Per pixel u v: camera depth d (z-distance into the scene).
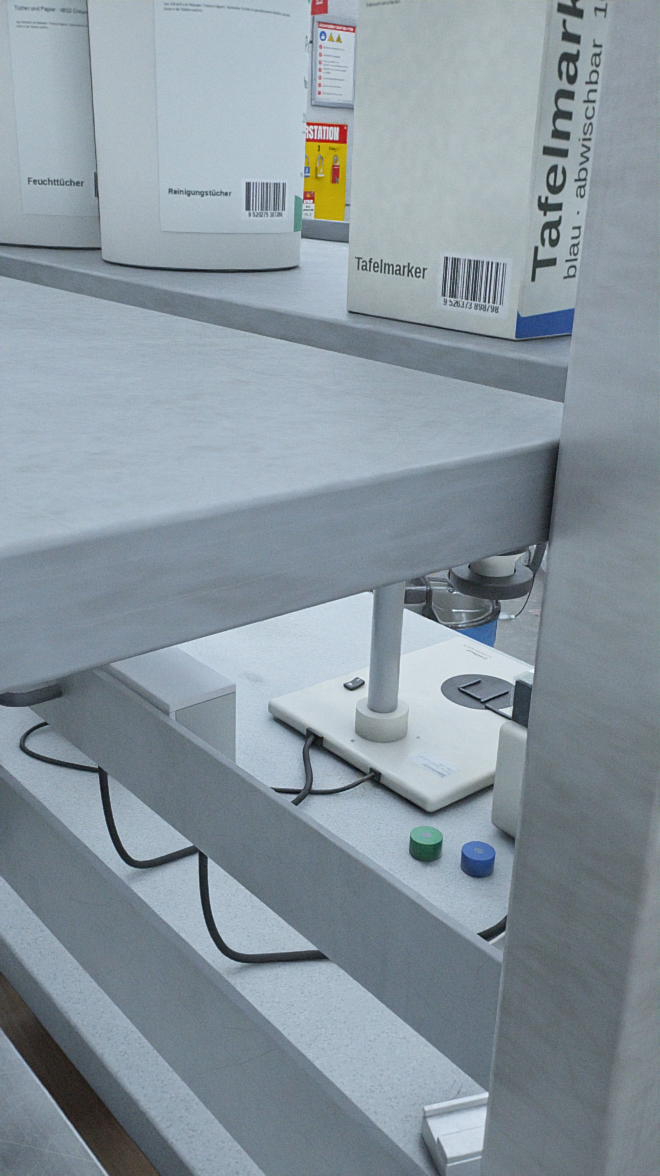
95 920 0.526
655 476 0.224
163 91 0.548
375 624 1.113
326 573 0.212
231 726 0.692
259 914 0.909
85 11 0.638
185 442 0.231
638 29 0.207
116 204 0.583
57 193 0.669
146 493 0.195
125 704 0.685
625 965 0.257
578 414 0.235
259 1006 0.811
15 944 0.865
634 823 0.247
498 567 1.182
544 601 0.254
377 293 0.430
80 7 0.637
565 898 0.268
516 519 0.245
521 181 0.368
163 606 0.189
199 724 0.674
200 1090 0.474
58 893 0.556
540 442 0.244
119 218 0.584
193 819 0.646
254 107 0.558
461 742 1.148
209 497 0.194
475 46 0.371
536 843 0.272
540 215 0.372
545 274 0.383
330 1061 0.764
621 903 0.254
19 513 0.182
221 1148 0.695
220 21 0.537
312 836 0.553
